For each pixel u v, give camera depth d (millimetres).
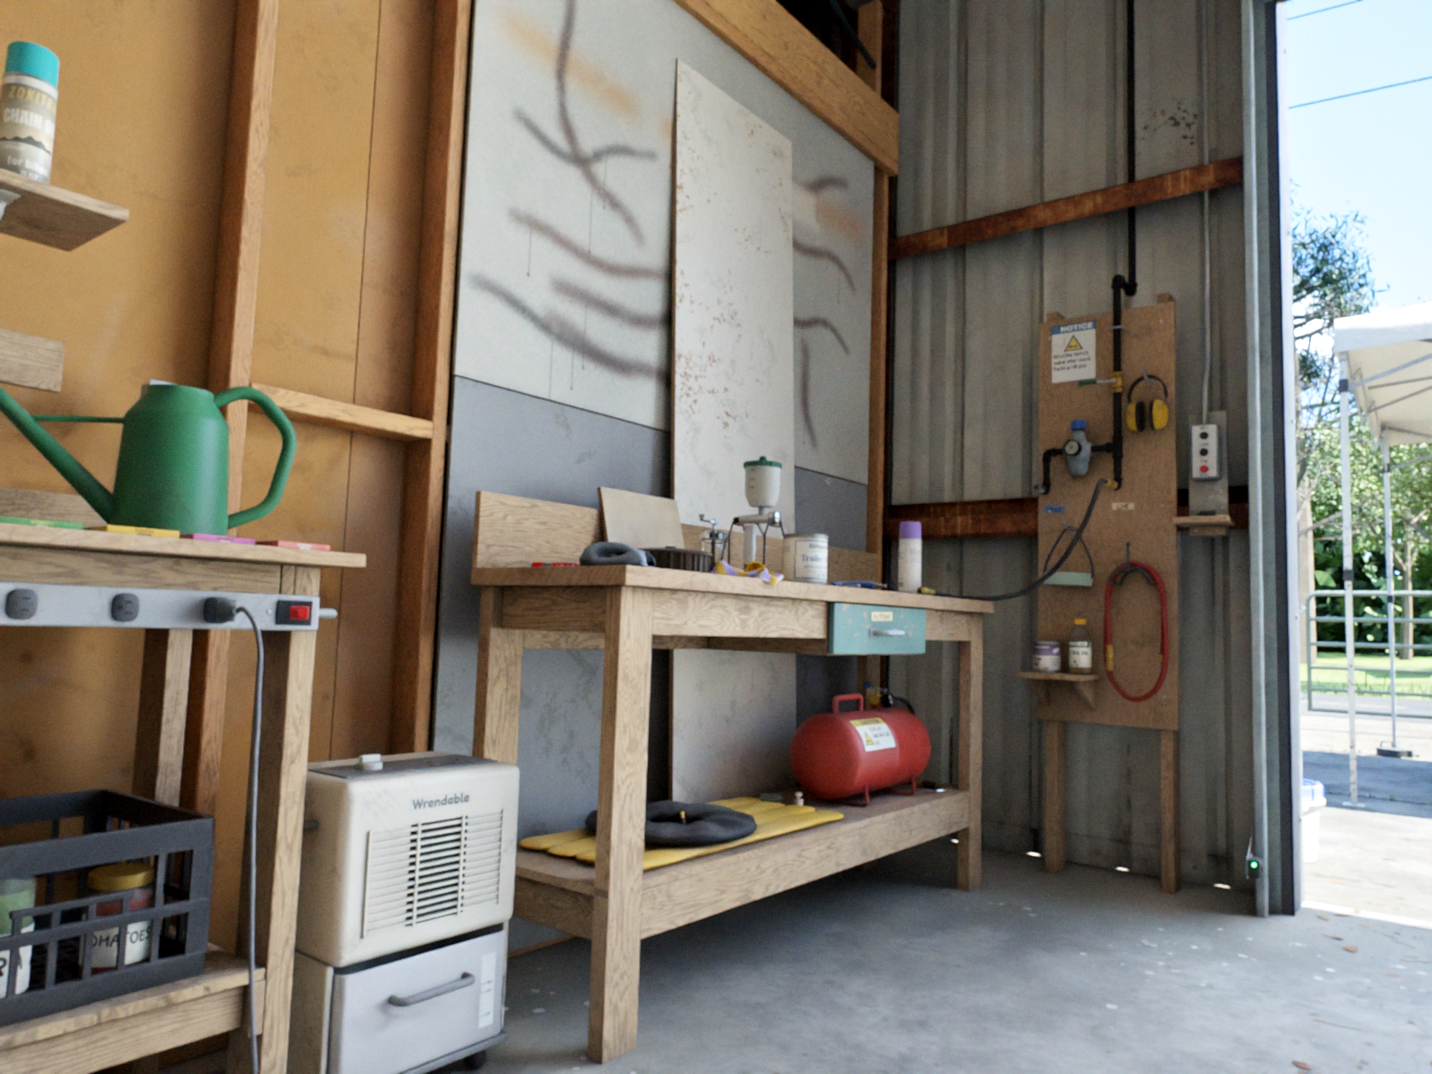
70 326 1668
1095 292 3528
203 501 1449
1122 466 3212
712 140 2922
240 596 1278
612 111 2599
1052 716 3276
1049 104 3698
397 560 2159
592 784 2469
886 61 4137
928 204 3970
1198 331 3305
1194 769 3189
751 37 3071
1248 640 3129
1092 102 3597
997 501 3666
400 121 2198
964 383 3806
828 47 4371
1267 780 2862
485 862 1688
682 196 2788
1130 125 3402
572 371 2455
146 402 1440
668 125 2781
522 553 2132
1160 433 3149
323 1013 1470
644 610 1856
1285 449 2942
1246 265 2973
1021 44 3786
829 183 3476
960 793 2950
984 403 3749
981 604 3038
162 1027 1229
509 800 1733
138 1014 1208
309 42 2030
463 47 2234
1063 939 2539
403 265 2193
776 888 2173
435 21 2273
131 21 1759
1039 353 3416
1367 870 3433
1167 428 3138
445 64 2232
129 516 1406
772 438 3067
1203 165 3326
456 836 1636
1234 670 3146
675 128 2794
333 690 2030
